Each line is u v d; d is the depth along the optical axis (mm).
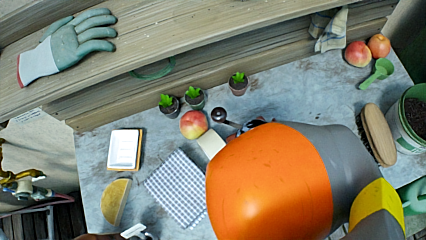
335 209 217
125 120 853
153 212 748
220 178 214
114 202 739
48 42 432
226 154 228
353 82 808
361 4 668
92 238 560
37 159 1117
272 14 438
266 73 851
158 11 468
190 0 468
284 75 842
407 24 1002
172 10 465
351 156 223
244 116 813
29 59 444
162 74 638
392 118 687
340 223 230
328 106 793
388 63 785
